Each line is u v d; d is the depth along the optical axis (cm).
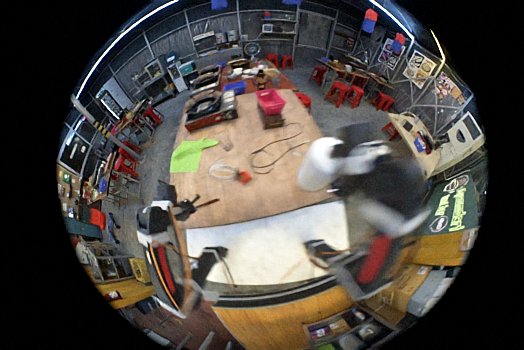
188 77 216.3
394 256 7.3
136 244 82.7
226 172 56.1
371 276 9.1
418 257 29.3
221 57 173.9
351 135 14.1
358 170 14.2
